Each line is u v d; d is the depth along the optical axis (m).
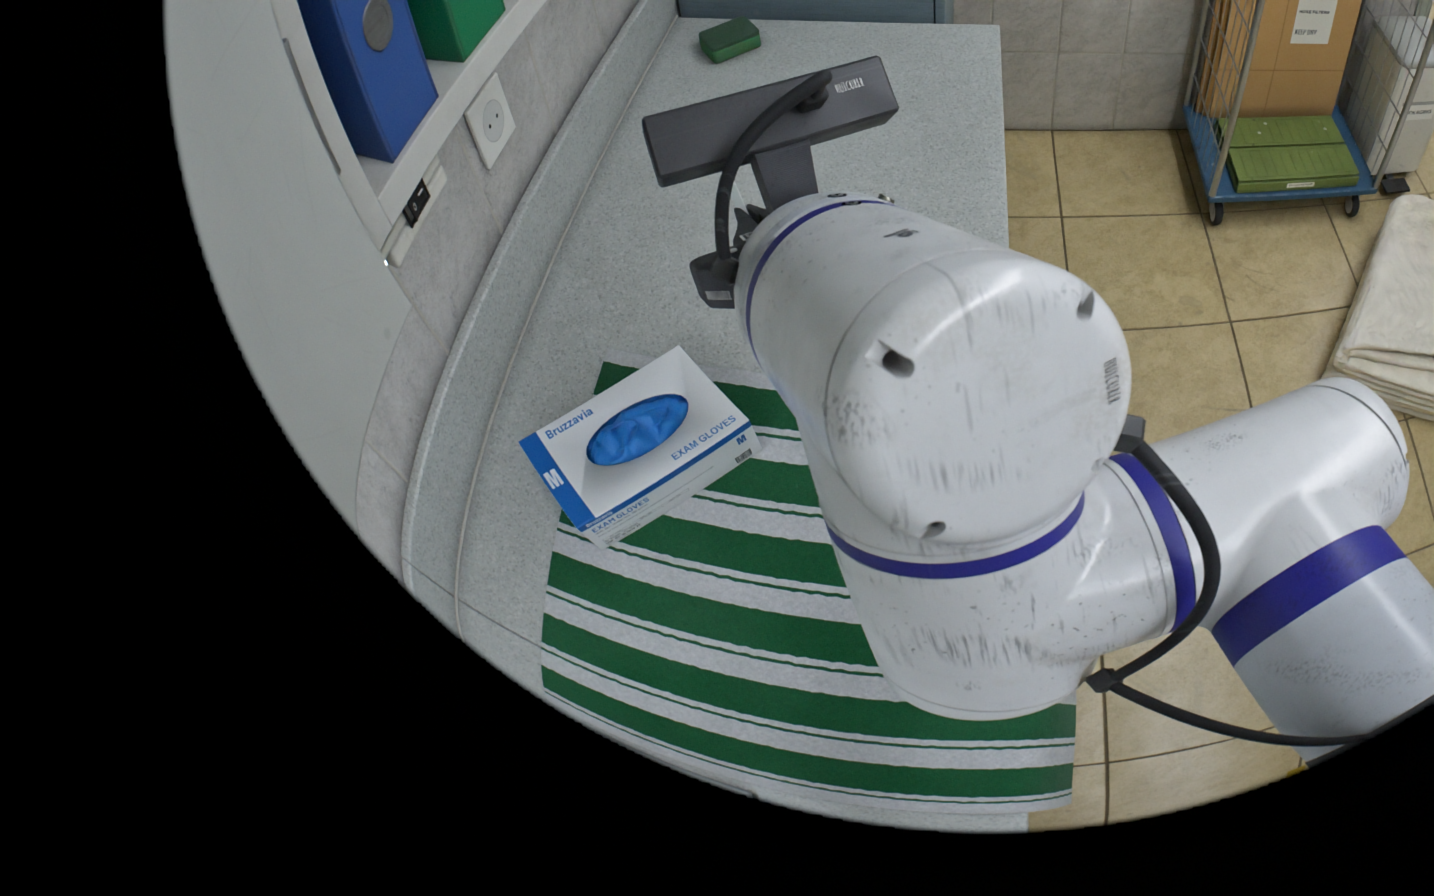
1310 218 2.204
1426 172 2.355
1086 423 0.215
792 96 0.327
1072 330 0.215
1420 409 1.499
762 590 0.529
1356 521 0.226
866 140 1.134
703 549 0.558
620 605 0.469
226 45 0.122
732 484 0.636
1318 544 0.217
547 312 0.793
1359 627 0.168
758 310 0.273
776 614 0.506
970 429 0.197
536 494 0.563
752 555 0.564
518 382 0.690
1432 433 1.468
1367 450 0.258
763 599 0.520
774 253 0.288
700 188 1.022
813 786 0.295
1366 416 0.273
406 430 0.474
